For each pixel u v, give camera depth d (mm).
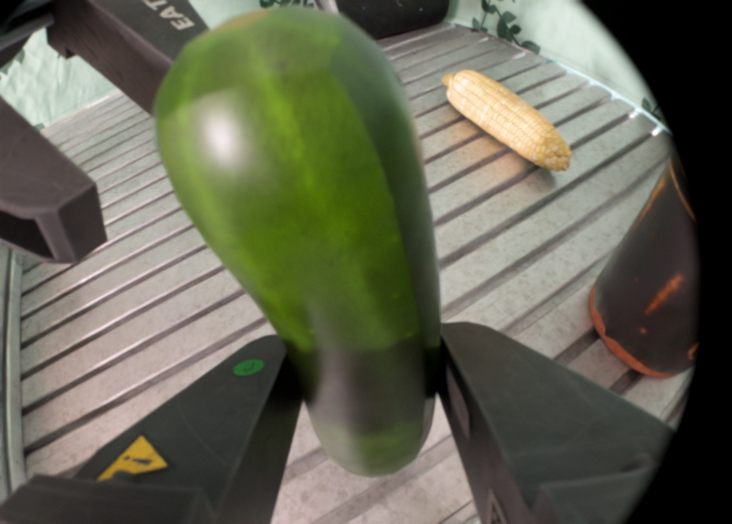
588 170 316
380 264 52
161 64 91
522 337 239
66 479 53
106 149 514
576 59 409
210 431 72
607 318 214
